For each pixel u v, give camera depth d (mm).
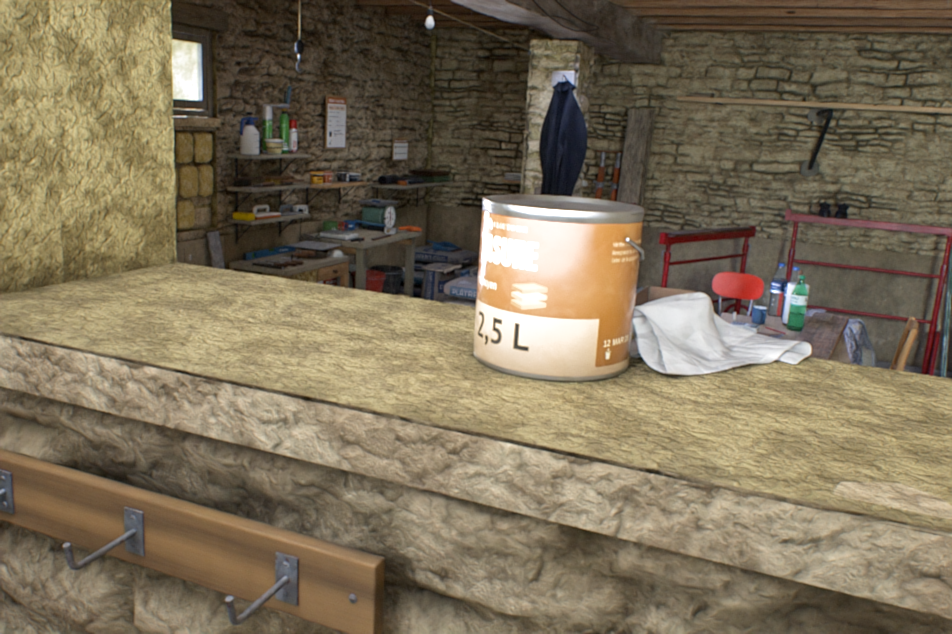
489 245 790
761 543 566
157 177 1185
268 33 5931
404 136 8000
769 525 562
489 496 643
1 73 945
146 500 770
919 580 531
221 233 5749
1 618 956
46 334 831
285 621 792
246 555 733
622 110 7641
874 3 5464
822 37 6913
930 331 6532
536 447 625
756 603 592
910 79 6716
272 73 6022
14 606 950
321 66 6617
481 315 812
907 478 600
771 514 560
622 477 598
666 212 7689
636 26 6468
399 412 672
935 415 744
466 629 706
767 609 599
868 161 6937
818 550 552
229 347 823
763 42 7101
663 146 7573
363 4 6896
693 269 7657
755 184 7328
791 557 560
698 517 581
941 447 665
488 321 799
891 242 6995
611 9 5779
